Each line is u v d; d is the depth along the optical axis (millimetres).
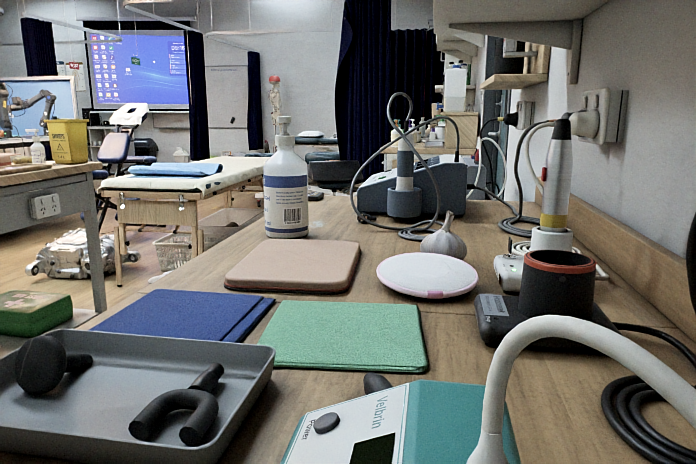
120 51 9729
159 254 3590
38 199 1858
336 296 577
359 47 4795
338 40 9341
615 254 664
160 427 330
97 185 8045
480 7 848
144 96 9923
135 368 406
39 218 1866
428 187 1009
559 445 317
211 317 502
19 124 5238
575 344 432
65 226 5099
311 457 233
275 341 450
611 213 765
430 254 652
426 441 213
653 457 298
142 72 9821
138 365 411
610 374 403
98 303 2299
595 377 399
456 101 3040
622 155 729
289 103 9759
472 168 1442
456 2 811
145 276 3527
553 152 570
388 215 1039
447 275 586
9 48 10530
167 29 9651
